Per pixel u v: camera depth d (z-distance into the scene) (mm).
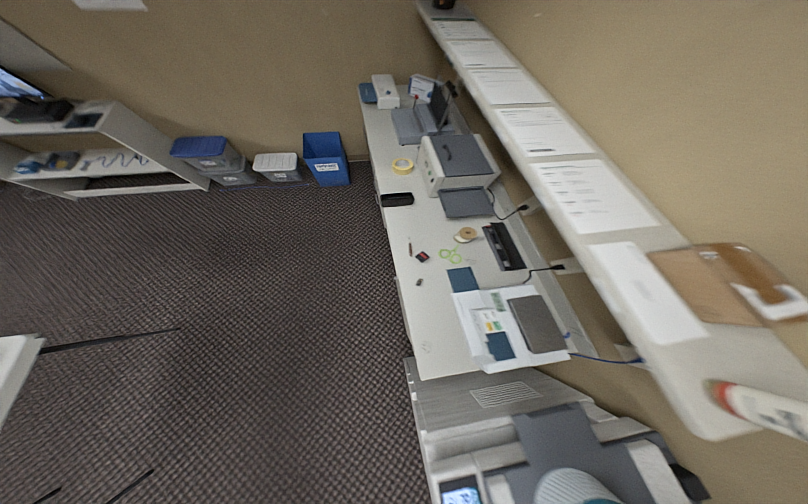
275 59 1248
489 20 888
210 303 1522
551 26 635
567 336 690
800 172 312
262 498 1095
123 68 1195
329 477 1143
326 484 1130
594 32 531
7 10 932
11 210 1781
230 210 1894
